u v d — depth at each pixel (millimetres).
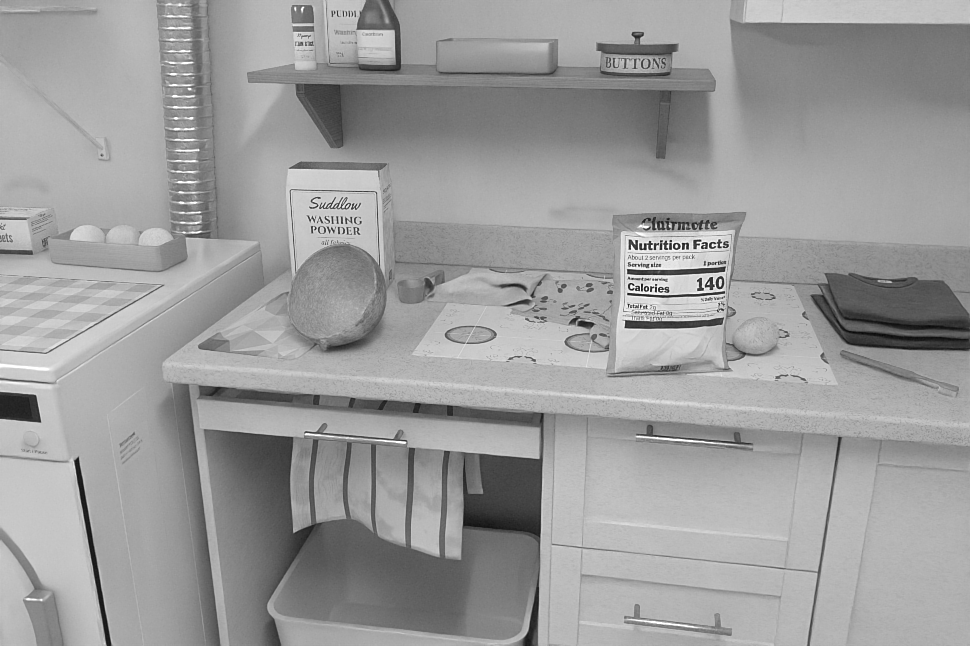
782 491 1369
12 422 1289
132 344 1442
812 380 1355
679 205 1822
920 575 1374
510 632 2011
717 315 1348
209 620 1771
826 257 1783
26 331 1382
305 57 1665
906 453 1304
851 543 1368
